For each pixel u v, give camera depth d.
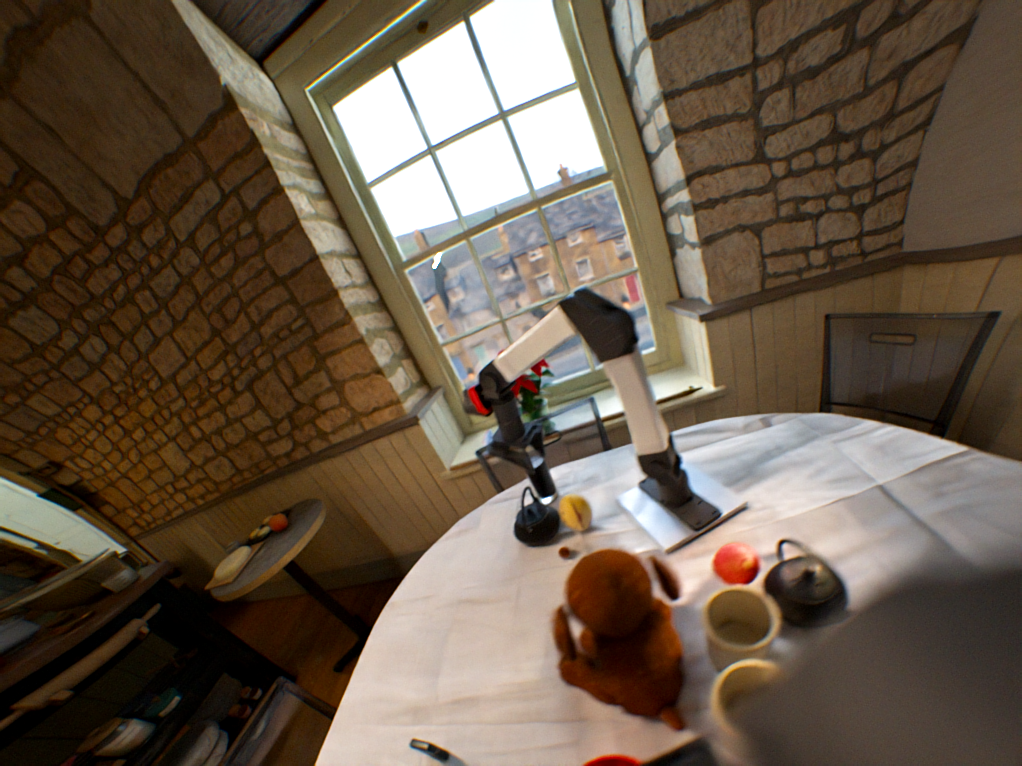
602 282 1.468
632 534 0.666
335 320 1.259
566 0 0.920
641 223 1.300
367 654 0.633
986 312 0.783
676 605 0.503
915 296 0.969
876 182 0.889
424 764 0.413
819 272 1.073
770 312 1.127
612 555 0.343
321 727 1.243
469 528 0.893
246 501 1.766
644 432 0.585
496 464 1.507
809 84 0.775
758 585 0.472
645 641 0.354
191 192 0.970
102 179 0.957
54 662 0.823
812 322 1.129
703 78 0.791
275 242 1.091
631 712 0.367
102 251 1.079
